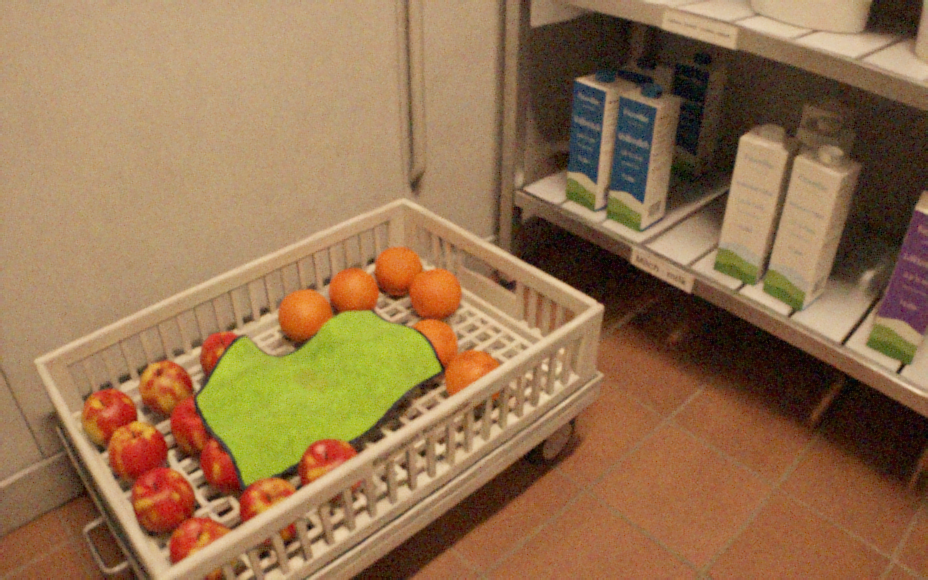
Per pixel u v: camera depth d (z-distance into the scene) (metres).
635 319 1.334
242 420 0.806
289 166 1.013
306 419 0.805
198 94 0.863
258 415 0.810
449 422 0.760
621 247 1.145
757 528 0.936
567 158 1.476
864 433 1.076
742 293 1.022
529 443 0.892
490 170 1.324
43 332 0.843
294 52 0.933
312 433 0.805
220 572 0.663
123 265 0.891
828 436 1.075
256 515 0.694
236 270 0.956
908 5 0.987
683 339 1.284
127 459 0.752
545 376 0.952
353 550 0.728
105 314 0.900
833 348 0.917
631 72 1.174
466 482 0.828
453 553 0.917
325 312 0.981
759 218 0.977
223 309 1.039
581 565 0.899
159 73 0.812
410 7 1.006
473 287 1.070
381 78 1.056
